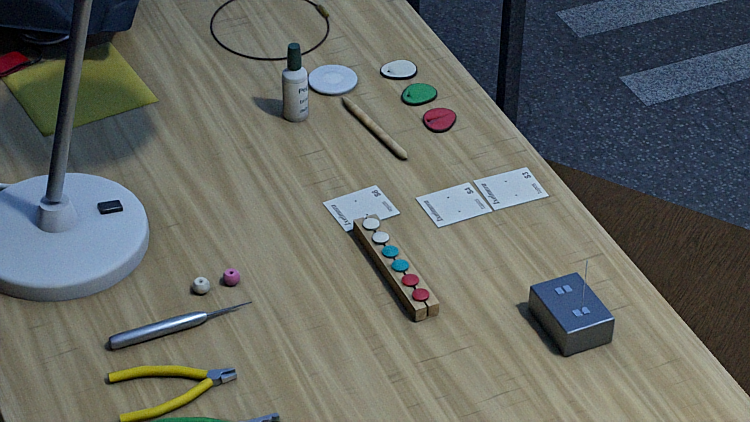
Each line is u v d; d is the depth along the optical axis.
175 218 1.635
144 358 1.485
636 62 3.240
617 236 2.149
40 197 1.616
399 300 1.549
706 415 1.442
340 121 1.762
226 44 1.870
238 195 1.664
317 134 1.744
